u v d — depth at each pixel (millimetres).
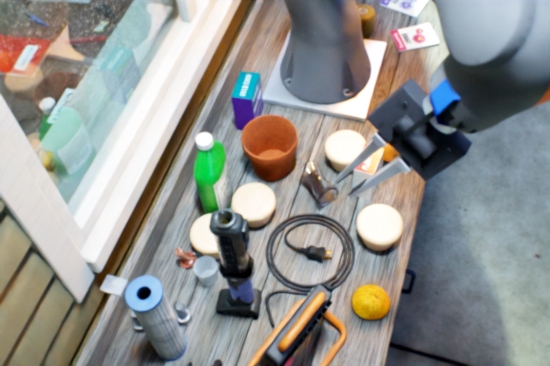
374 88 1646
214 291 1347
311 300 1135
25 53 1961
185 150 1483
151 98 1406
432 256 2308
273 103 1634
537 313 2157
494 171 2501
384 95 1629
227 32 1734
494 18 654
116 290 1284
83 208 1249
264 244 1404
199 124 1526
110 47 1571
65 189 1279
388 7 1816
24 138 991
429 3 1817
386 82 1655
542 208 2390
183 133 1583
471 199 2435
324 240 1399
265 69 1713
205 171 1316
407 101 815
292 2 1403
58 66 1938
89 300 1298
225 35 1725
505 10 648
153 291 1088
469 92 729
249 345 1274
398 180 1476
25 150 1000
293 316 1120
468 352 2098
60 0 2114
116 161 1311
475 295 2210
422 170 856
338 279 1337
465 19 681
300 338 1110
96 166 1307
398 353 2113
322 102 1599
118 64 1534
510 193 2438
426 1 1815
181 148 1607
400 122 824
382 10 1815
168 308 1135
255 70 1714
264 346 1256
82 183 1284
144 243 1347
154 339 1180
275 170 1459
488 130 2619
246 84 1521
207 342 1284
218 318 1312
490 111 734
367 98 1606
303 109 1616
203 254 1395
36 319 1127
